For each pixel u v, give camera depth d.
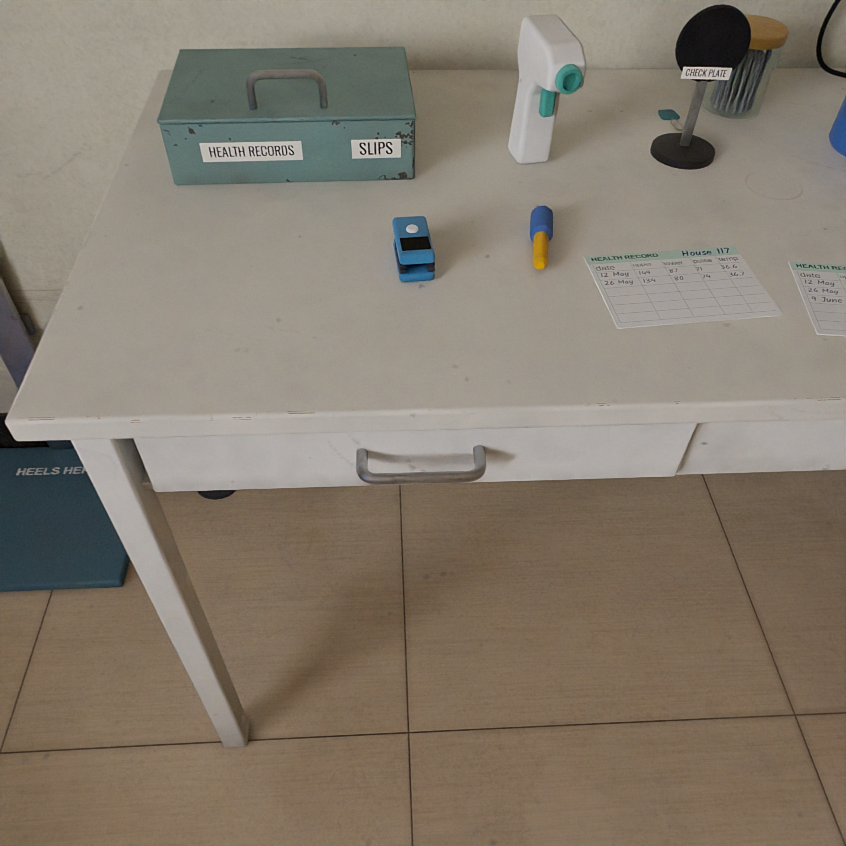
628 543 1.380
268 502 1.426
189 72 0.801
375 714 1.159
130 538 0.714
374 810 1.067
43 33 0.946
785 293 0.679
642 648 1.242
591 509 1.430
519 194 0.783
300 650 1.227
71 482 1.423
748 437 0.672
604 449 0.658
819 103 0.941
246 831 1.046
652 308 0.659
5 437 1.471
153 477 0.653
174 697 1.171
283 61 0.825
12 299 1.240
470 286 0.676
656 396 0.587
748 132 0.886
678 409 0.585
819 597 1.313
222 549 1.353
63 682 1.183
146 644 1.228
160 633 1.242
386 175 0.792
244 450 0.633
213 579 1.312
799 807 1.083
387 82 0.795
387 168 0.786
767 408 0.590
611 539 1.385
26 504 1.387
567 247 0.721
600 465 0.674
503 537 1.383
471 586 1.313
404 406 0.574
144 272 0.680
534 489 1.460
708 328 0.644
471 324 0.641
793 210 0.773
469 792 1.086
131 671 1.197
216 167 0.769
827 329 0.644
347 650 1.228
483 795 1.084
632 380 0.598
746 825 1.065
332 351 0.614
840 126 0.844
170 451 0.629
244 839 1.039
